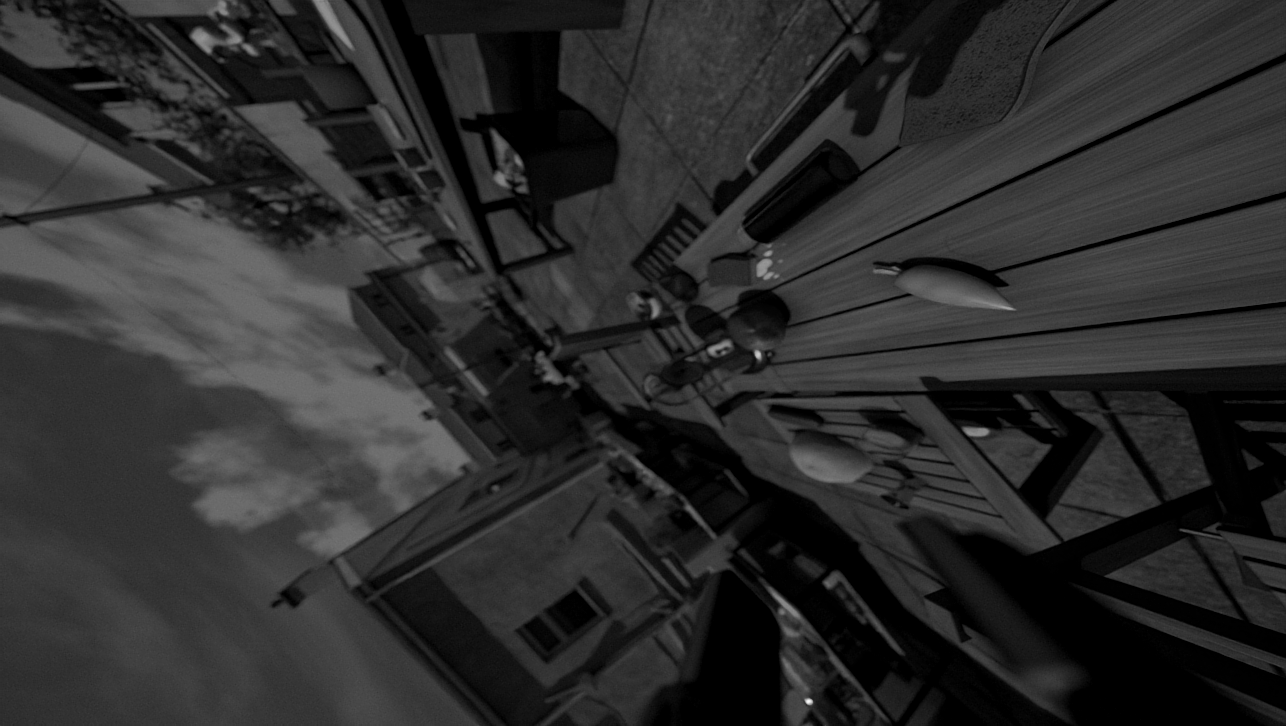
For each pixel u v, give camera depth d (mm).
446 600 4547
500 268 1944
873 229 326
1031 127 213
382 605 4265
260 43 2448
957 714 2190
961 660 1693
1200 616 226
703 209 1019
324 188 5271
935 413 491
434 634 4447
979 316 304
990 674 1553
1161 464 572
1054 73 194
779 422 880
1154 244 206
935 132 235
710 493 2681
